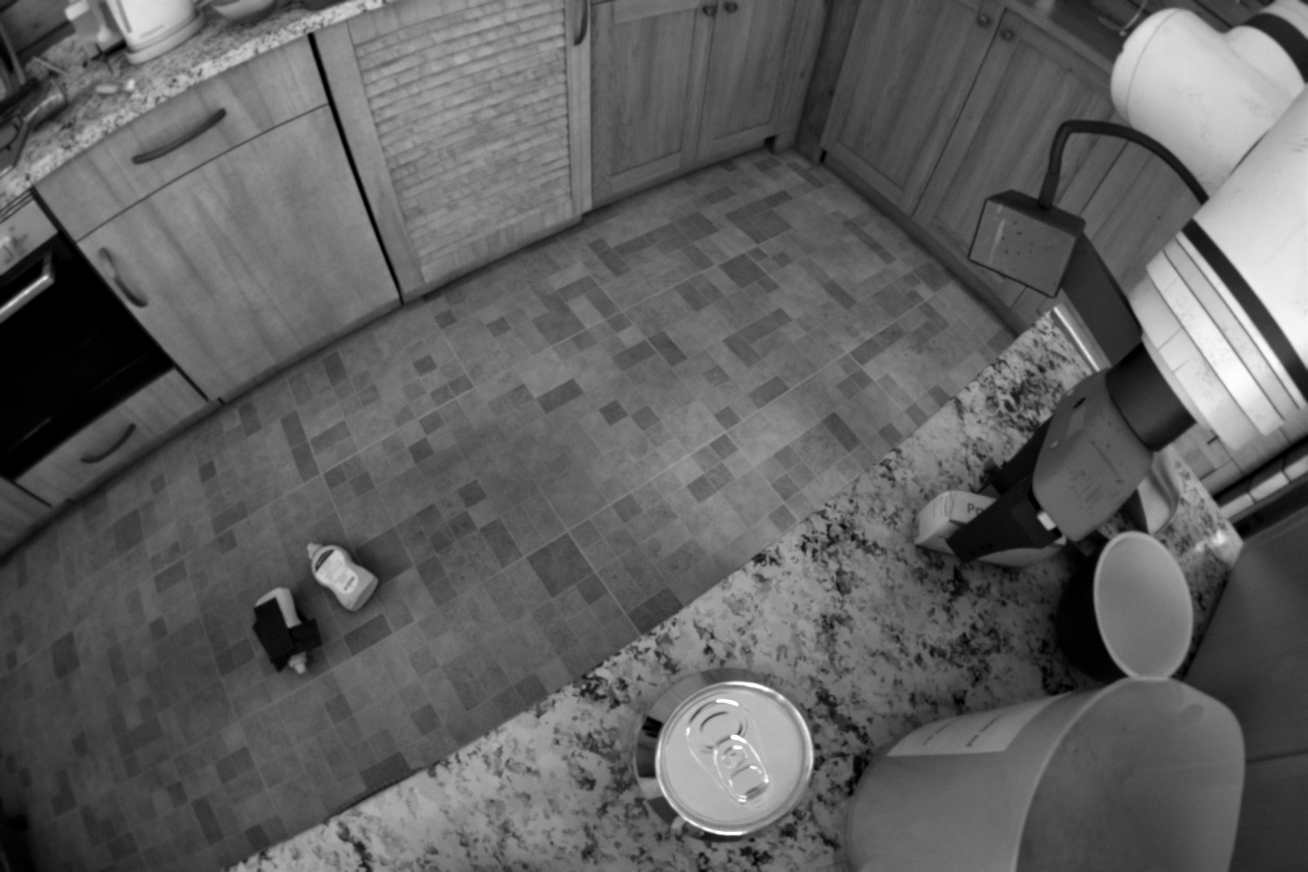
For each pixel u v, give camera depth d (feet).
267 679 3.500
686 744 0.583
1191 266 0.550
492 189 4.605
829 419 4.812
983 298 5.636
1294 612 0.685
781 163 6.573
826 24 5.238
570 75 4.117
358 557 4.032
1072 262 0.717
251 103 2.793
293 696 3.465
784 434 4.722
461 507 4.285
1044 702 0.595
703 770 0.568
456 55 3.458
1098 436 0.697
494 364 4.935
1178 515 1.169
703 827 0.525
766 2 4.638
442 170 4.145
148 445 4.255
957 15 3.963
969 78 4.235
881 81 5.085
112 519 3.955
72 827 2.558
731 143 6.025
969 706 0.955
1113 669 0.798
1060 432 0.796
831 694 0.974
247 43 2.451
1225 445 3.519
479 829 0.829
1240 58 0.621
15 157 2.027
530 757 0.902
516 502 4.330
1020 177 4.372
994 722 0.647
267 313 4.042
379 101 3.380
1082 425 0.728
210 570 3.854
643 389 4.874
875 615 1.051
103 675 3.276
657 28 4.301
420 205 4.291
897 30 4.567
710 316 5.297
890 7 4.466
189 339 3.682
